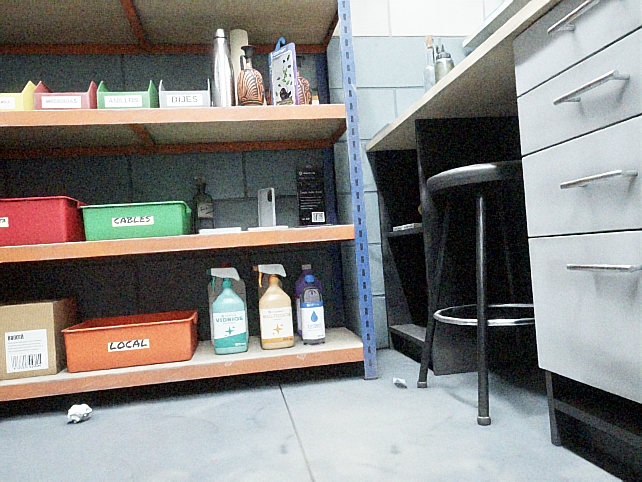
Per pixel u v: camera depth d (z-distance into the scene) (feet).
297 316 5.688
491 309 4.938
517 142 5.038
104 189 5.817
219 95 4.925
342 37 4.910
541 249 2.930
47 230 4.548
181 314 5.616
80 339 4.590
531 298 5.011
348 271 6.261
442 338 4.846
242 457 3.197
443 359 4.841
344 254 6.259
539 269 2.963
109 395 5.001
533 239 3.001
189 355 4.765
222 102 4.921
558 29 2.509
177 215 4.735
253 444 3.404
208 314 5.967
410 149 6.368
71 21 5.254
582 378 2.658
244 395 4.631
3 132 4.963
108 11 5.101
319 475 2.859
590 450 2.935
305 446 3.302
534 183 2.954
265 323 5.010
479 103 4.485
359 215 4.884
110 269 5.801
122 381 4.489
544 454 2.929
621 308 2.355
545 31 2.765
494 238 4.966
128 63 5.906
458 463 2.887
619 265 2.208
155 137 5.563
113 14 5.167
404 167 6.347
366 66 6.381
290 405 4.221
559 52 2.662
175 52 5.966
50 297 5.687
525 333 4.989
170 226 4.725
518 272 4.997
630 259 2.281
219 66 4.929
